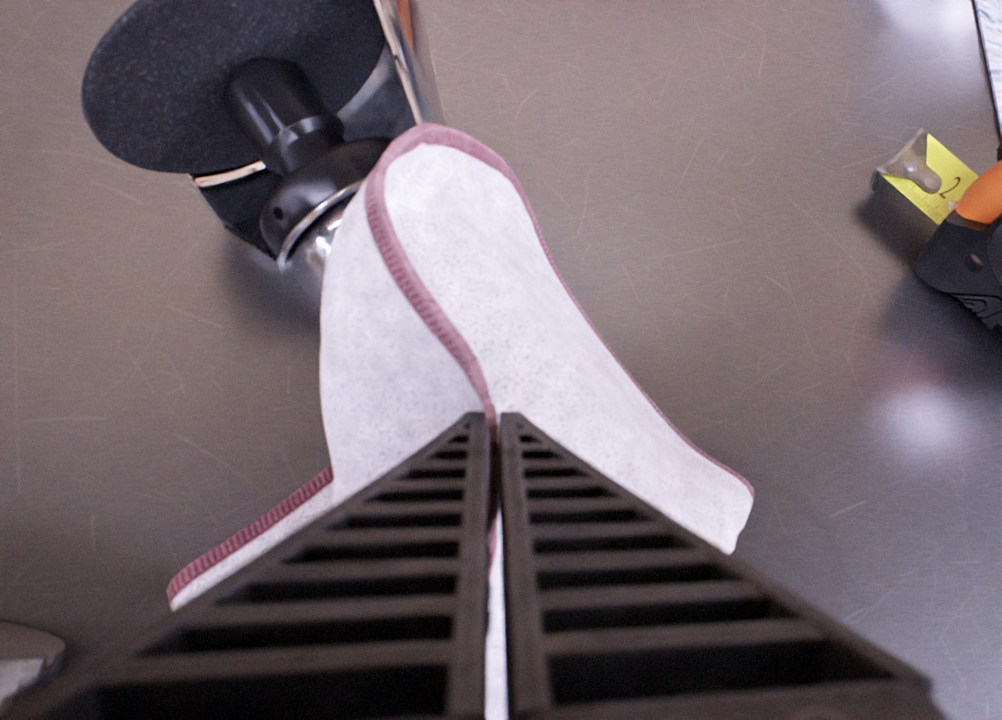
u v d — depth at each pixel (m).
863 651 0.085
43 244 0.237
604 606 0.092
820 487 0.254
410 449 0.187
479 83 0.277
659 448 0.215
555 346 0.203
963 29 0.322
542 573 0.100
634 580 0.103
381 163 0.177
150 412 0.228
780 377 0.263
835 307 0.275
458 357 0.164
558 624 0.092
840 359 0.269
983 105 0.312
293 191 0.194
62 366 0.228
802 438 0.258
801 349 0.268
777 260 0.276
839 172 0.291
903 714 0.075
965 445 0.267
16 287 0.232
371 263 0.171
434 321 0.164
